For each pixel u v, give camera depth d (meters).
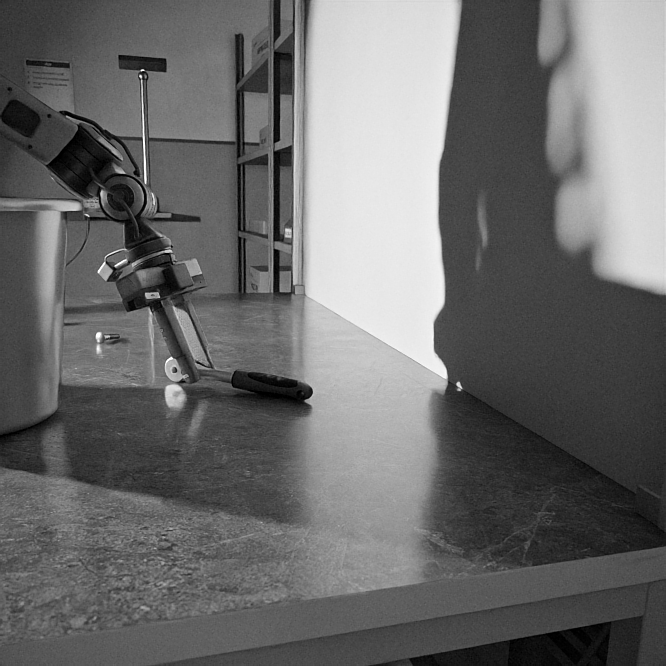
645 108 0.595
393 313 1.241
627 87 0.617
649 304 0.600
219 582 0.466
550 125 0.737
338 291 1.603
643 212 0.603
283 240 2.596
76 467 0.662
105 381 0.978
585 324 0.690
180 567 0.485
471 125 0.916
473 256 0.925
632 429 0.627
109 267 0.977
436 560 0.501
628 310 0.626
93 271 3.268
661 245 0.583
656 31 0.579
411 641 0.491
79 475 0.643
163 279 0.930
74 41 3.039
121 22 3.080
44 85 3.035
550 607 0.522
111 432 0.764
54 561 0.489
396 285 1.221
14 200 0.669
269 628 0.444
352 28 1.421
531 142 0.774
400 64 1.162
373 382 1.002
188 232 3.365
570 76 0.699
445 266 1.014
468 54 0.917
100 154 0.915
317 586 0.464
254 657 0.457
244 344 1.253
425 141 1.070
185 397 0.906
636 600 0.546
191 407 0.863
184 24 3.162
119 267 0.976
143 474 0.648
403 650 0.491
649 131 0.592
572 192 0.703
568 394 0.723
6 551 0.501
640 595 0.546
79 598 0.444
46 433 0.756
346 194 1.509
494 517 0.573
